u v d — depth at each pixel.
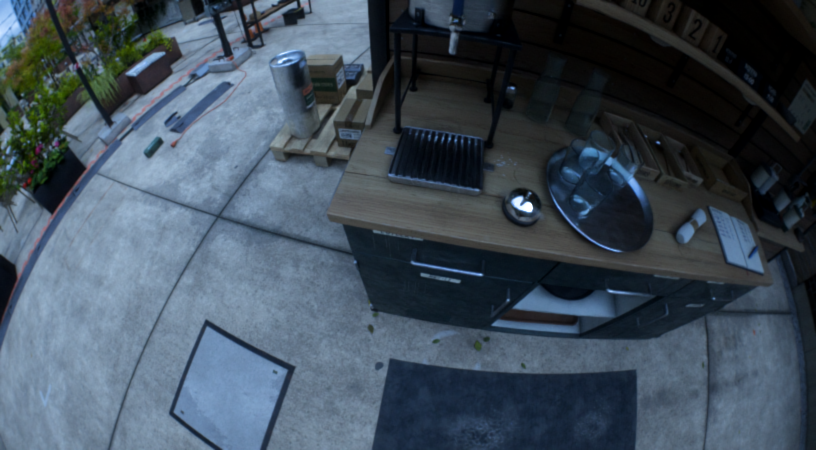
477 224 0.533
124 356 0.984
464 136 0.655
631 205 0.567
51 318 0.926
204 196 1.707
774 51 0.299
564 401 1.034
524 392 1.080
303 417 0.998
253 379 1.072
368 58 2.877
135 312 1.161
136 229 1.512
